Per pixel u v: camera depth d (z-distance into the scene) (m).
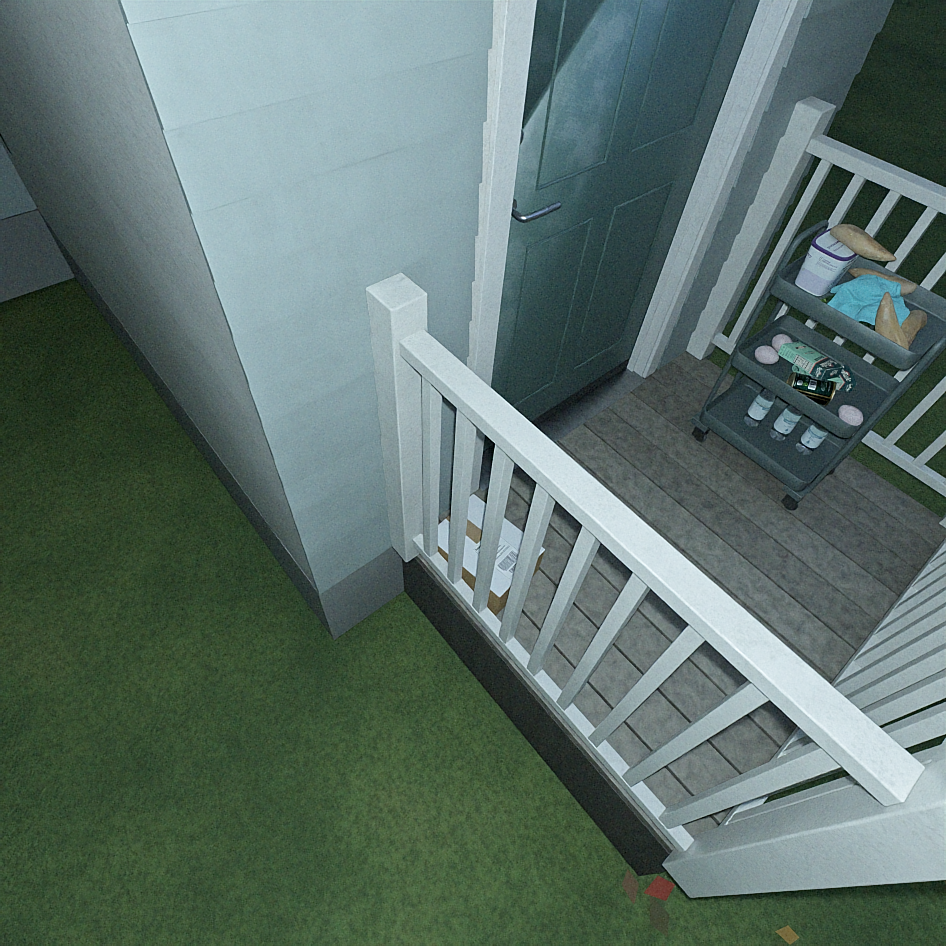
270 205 0.927
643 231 1.904
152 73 0.717
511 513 2.077
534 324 1.832
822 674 1.789
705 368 2.588
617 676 1.751
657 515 2.106
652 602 1.901
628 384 2.493
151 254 1.244
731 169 1.828
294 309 1.078
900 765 0.760
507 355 1.846
